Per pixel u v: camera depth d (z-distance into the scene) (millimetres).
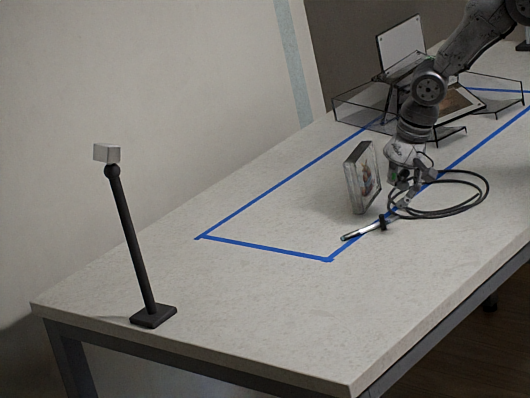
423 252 2102
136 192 2558
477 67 2924
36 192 2367
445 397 3096
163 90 2581
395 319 1913
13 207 2332
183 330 2029
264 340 1940
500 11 1986
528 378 3096
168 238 2388
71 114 2409
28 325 2390
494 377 3132
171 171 2625
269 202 2444
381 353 1830
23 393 2401
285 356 1881
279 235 2290
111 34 2460
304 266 2149
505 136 2497
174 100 2608
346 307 1982
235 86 2740
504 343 3268
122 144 2514
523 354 3201
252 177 2586
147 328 2063
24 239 2359
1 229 2317
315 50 4251
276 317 2001
